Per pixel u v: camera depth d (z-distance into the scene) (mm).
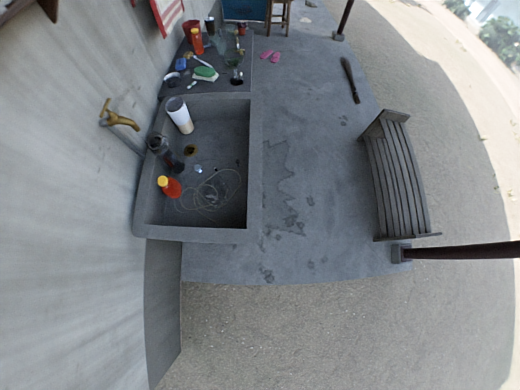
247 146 834
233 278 1105
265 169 1312
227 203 759
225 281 1099
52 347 218
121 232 563
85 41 297
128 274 580
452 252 655
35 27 158
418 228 868
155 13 469
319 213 1227
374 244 1164
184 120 750
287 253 1152
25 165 219
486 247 470
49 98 249
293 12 2106
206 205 748
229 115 842
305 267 1127
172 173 795
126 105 544
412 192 932
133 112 594
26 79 183
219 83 762
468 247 569
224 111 813
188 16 901
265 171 1308
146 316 655
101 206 466
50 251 277
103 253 462
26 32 146
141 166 691
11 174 190
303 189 1274
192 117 846
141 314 621
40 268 244
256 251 1155
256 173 636
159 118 706
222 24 1923
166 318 837
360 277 1101
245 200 763
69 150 334
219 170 800
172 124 781
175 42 820
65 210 330
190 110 794
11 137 181
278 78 1588
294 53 1728
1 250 164
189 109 787
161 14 499
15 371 119
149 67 639
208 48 854
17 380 114
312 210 1232
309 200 1252
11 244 185
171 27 593
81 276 361
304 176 1301
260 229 583
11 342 136
